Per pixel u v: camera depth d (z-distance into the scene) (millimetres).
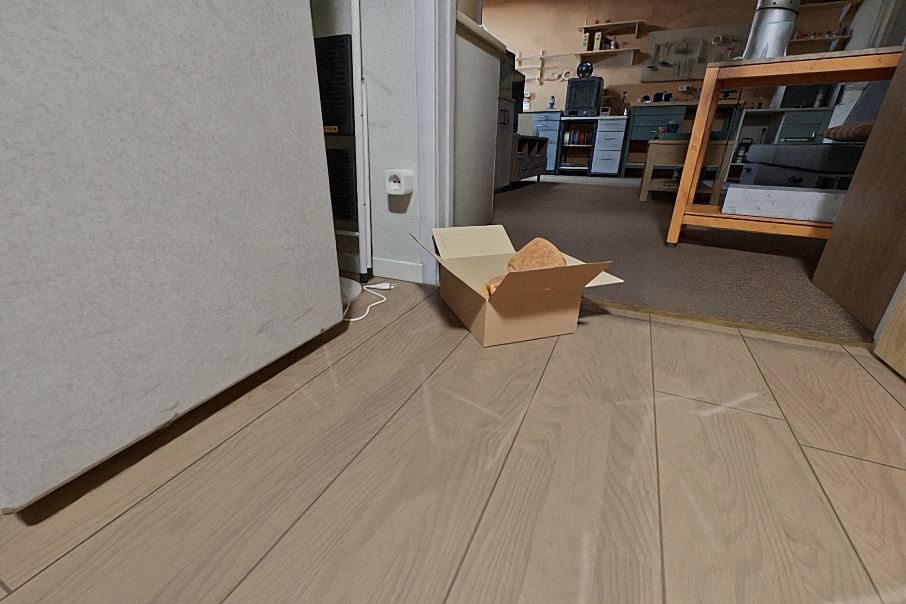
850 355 803
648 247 1645
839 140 2345
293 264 689
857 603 366
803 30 4407
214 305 565
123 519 441
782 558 405
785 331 898
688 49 4860
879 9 3731
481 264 1088
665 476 505
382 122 1071
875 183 1001
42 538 419
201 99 499
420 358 777
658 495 477
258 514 448
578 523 441
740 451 547
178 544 414
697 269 1356
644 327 919
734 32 4631
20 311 380
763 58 1307
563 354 797
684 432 583
